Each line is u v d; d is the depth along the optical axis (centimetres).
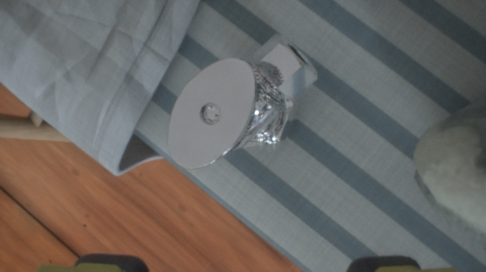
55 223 131.9
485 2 30.0
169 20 32.7
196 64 33.3
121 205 128.5
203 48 33.2
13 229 134.1
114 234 129.1
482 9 30.1
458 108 30.5
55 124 36.0
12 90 37.1
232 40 32.8
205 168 33.5
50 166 131.6
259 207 32.9
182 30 32.6
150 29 32.9
